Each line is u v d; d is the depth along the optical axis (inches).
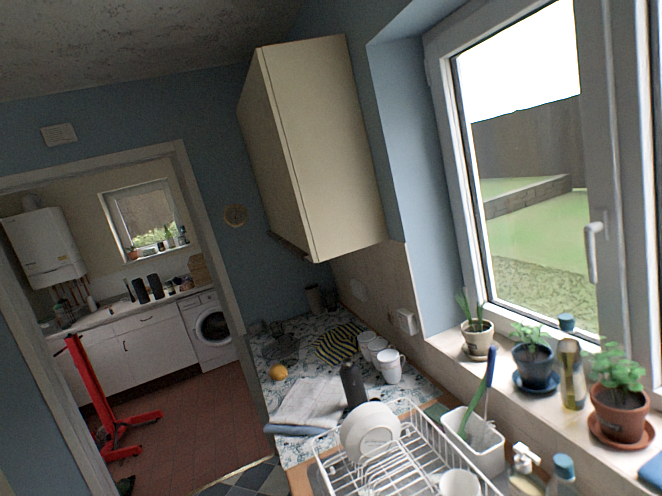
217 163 80.18
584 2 27.03
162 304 142.05
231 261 84.24
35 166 69.94
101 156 72.65
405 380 55.83
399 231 50.95
